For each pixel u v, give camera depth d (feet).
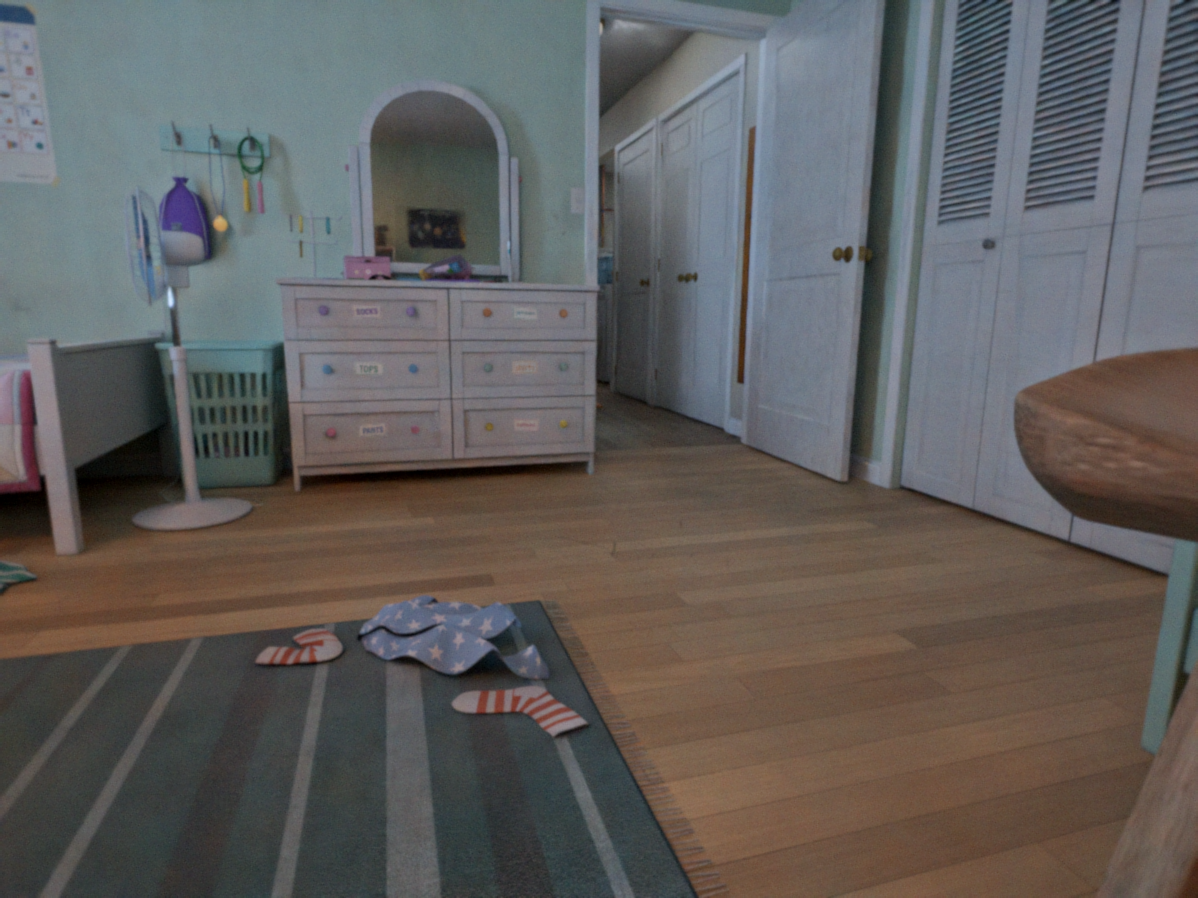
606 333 22.750
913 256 8.743
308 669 4.385
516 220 10.226
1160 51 5.990
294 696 4.075
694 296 14.939
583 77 10.313
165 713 3.888
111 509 7.903
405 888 2.725
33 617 5.115
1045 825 3.128
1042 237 7.137
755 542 7.009
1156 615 5.378
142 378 8.449
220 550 6.592
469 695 4.057
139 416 8.291
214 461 8.801
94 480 9.233
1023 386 7.429
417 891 2.711
